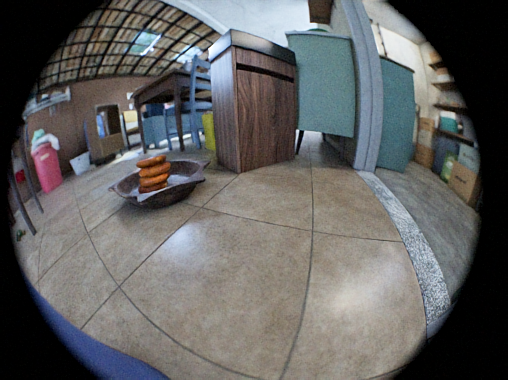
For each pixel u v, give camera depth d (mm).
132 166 945
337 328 110
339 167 684
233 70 412
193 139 1642
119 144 1566
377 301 120
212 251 262
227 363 87
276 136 660
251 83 475
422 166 998
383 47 645
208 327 134
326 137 1659
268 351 101
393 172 651
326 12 376
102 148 1256
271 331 128
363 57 341
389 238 227
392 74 375
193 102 1032
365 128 546
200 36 1983
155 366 60
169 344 99
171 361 76
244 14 1278
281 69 513
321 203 391
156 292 172
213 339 118
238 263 237
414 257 150
